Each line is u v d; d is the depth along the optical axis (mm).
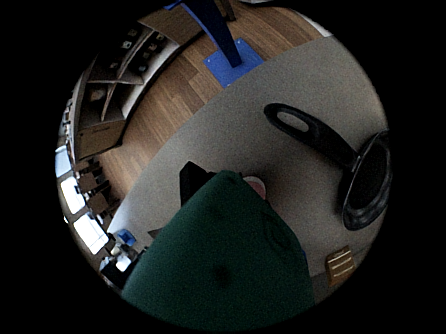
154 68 881
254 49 745
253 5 458
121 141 1545
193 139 187
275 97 136
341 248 183
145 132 1337
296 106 132
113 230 728
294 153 154
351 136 116
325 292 145
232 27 674
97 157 2119
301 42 573
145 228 364
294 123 141
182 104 1098
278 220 78
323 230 181
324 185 154
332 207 161
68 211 1467
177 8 286
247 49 751
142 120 1291
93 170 1864
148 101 1178
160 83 1066
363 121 97
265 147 163
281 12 430
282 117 143
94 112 778
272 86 132
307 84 116
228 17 580
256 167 176
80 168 1506
